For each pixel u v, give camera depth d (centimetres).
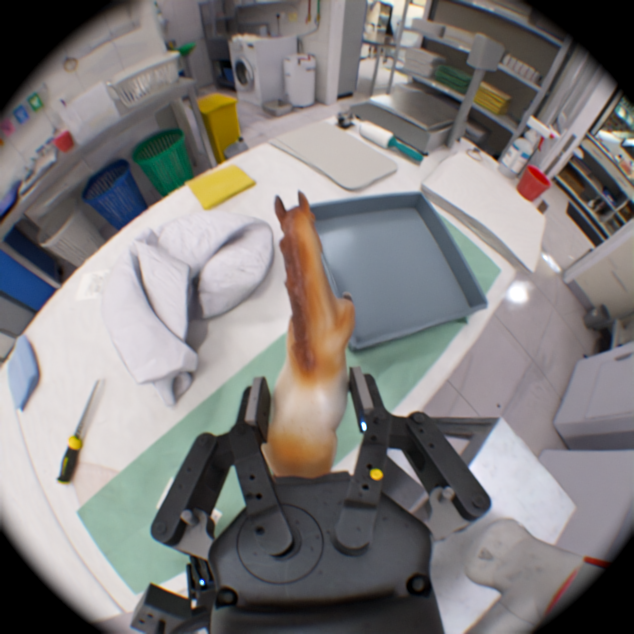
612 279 109.0
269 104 218.4
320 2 113.7
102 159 85.3
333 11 118.2
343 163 56.9
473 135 120.8
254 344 41.2
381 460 8.7
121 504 28.9
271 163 58.3
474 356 128.8
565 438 104.4
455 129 57.5
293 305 12.2
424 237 50.1
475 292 41.9
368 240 49.0
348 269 46.3
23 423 30.6
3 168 53.4
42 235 97.7
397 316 43.3
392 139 58.8
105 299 29.4
